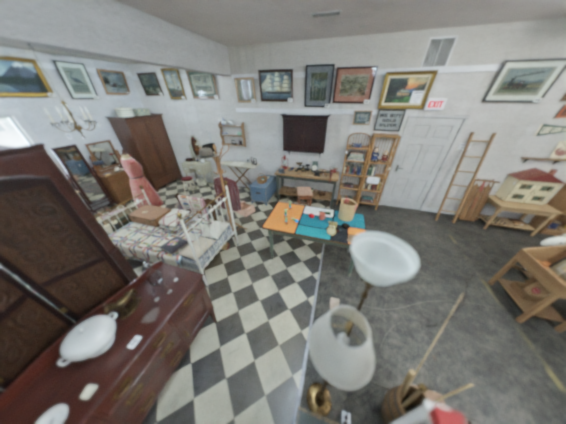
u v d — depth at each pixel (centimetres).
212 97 442.8
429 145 372.5
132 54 221.0
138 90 493.8
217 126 483.0
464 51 292.3
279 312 237.3
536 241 350.3
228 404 167.1
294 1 201.1
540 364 191.5
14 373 112.0
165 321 142.7
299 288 266.7
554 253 225.9
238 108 440.5
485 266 299.9
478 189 374.9
